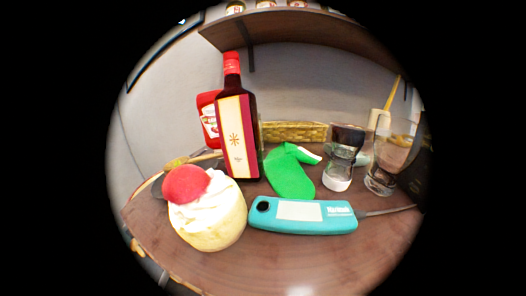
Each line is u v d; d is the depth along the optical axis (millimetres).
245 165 128
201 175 67
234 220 67
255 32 194
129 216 58
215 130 205
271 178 149
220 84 370
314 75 326
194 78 346
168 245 53
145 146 583
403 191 76
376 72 236
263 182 146
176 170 55
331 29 137
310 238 69
